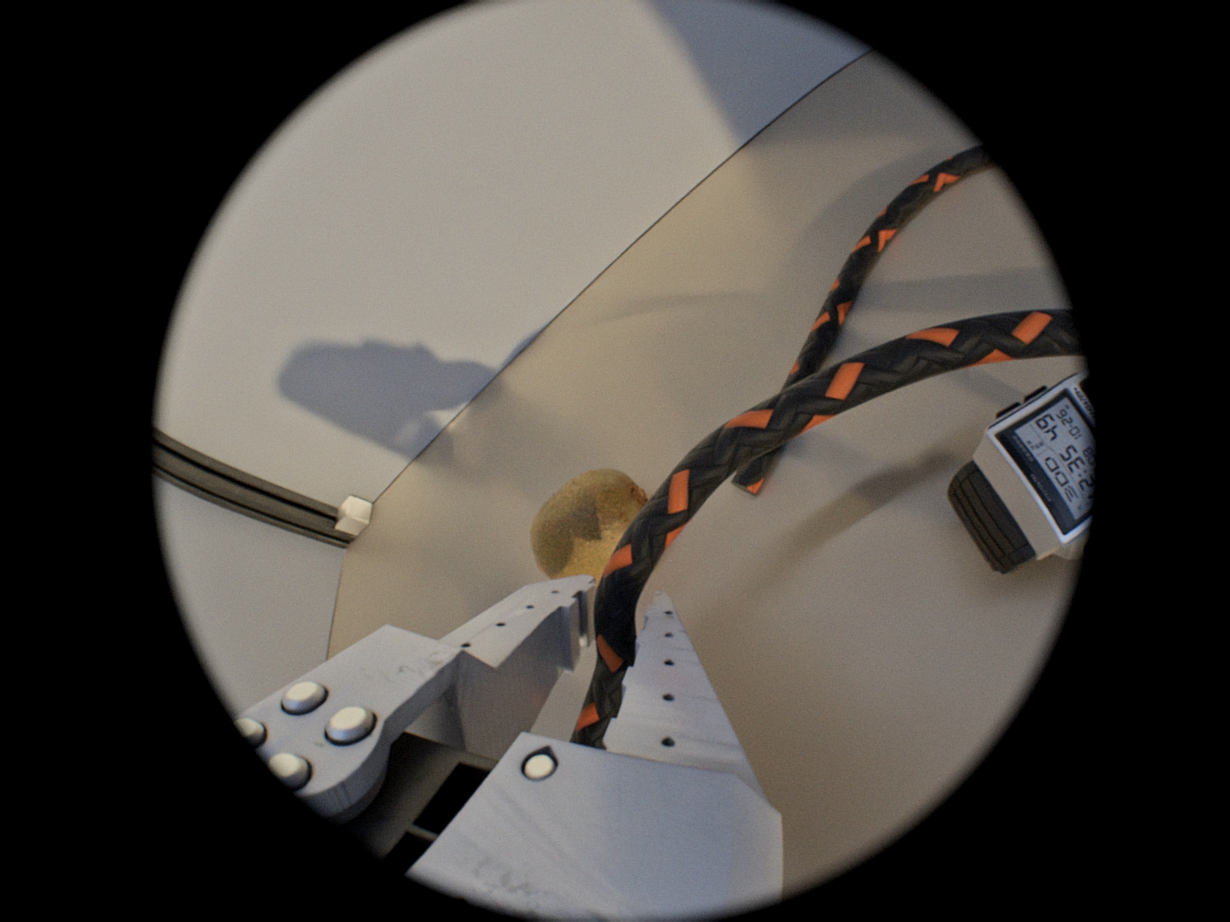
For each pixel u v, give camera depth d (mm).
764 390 180
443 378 357
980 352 77
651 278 277
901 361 81
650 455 207
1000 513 80
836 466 146
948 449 124
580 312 320
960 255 146
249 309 268
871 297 165
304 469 384
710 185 283
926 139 178
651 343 246
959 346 78
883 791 96
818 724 115
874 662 113
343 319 297
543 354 329
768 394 178
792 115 260
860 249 166
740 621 144
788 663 128
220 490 336
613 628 95
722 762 51
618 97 242
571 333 315
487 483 297
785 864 100
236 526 354
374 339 315
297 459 373
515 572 234
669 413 211
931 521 119
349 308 293
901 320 152
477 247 289
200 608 286
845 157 209
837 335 168
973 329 77
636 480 205
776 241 216
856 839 93
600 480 168
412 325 316
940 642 104
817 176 217
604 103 243
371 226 258
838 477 144
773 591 142
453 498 321
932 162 170
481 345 344
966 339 77
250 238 236
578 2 197
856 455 143
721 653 143
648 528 92
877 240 164
